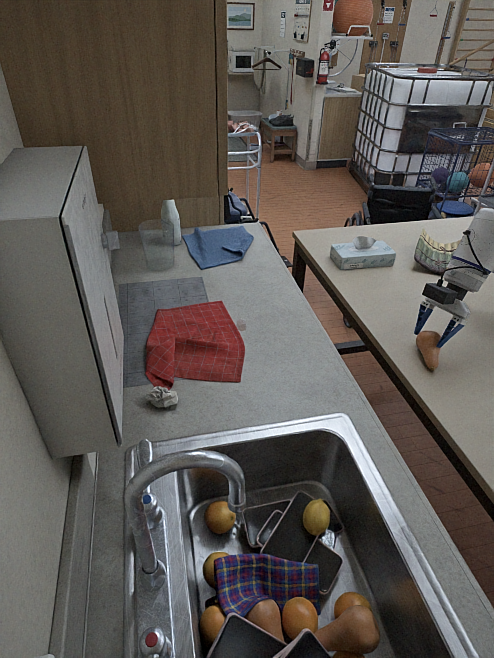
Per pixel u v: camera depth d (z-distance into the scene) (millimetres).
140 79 651
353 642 681
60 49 609
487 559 1596
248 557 810
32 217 420
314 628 737
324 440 947
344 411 978
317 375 1073
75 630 582
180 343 1136
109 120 675
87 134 680
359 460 869
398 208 2683
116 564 699
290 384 1045
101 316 590
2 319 475
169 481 822
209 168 753
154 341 1158
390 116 4141
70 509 669
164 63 646
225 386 1035
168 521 757
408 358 1157
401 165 4358
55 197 464
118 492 803
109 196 745
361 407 989
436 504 1771
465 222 1927
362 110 4839
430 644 655
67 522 652
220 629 678
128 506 527
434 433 1022
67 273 459
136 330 1206
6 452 468
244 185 4948
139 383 1036
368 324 1280
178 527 749
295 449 952
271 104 6585
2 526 437
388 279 1499
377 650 754
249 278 1455
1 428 463
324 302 2987
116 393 652
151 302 1322
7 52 598
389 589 764
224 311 1290
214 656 661
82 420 593
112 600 657
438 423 985
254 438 908
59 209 437
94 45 614
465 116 4069
